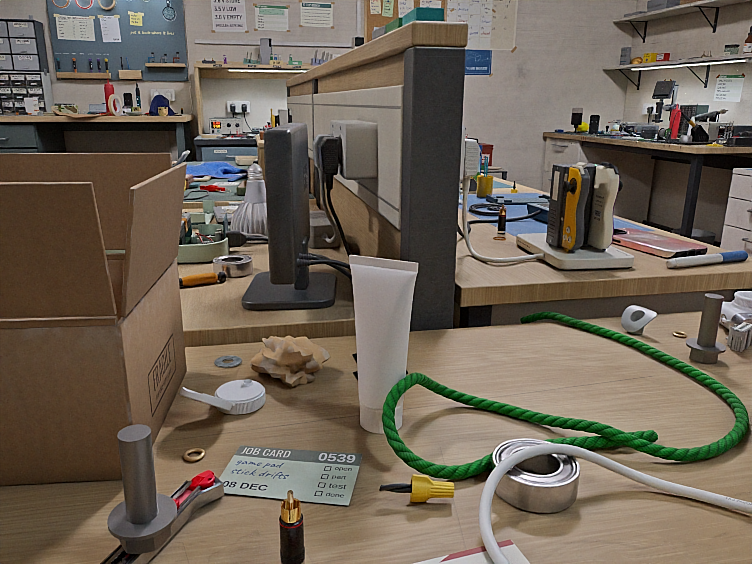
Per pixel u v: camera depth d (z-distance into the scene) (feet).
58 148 12.093
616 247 2.900
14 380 1.226
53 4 11.842
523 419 1.562
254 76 12.886
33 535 1.146
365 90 2.750
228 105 12.937
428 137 2.071
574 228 2.506
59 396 1.245
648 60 13.247
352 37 12.641
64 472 1.294
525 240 2.809
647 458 1.407
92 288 1.172
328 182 2.666
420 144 2.072
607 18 14.225
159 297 1.531
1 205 1.083
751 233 8.875
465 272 2.456
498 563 1.027
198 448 1.420
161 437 1.483
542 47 14.104
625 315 2.199
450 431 1.518
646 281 2.413
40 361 1.220
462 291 2.261
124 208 1.708
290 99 6.976
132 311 1.302
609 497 1.267
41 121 10.669
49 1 11.814
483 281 2.333
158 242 1.439
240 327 2.125
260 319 2.196
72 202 1.093
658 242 2.837
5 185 1.068
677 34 13.007
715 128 11.219
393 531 1.163
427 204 2.137
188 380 1.786
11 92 12.142
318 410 1.617
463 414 1.601
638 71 14.344
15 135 10.735
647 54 13.258
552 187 2.670
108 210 1.705
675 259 2.520
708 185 12.360
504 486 1.239
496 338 2.120
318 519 1.195
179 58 12.437
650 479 1.278
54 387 1.238
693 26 12.538
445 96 2.044
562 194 2.589
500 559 1.029
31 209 1.092
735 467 1.374
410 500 1.245
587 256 2.509
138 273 1.286
